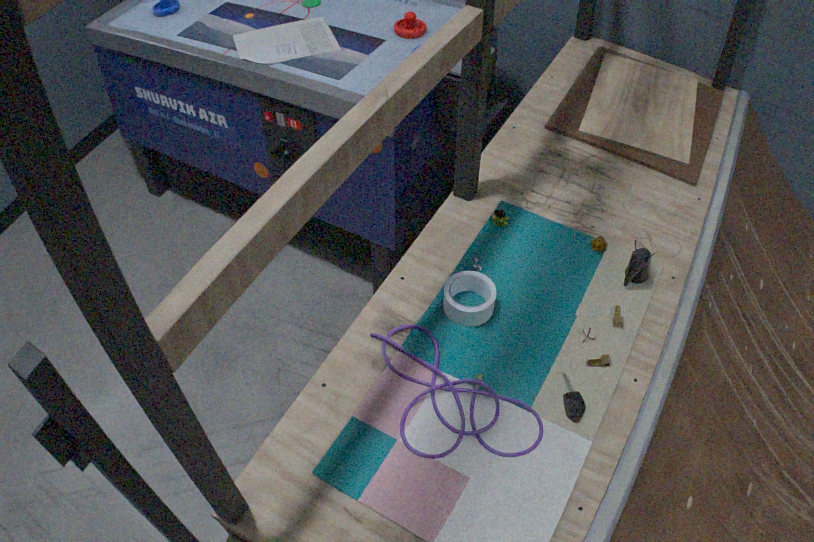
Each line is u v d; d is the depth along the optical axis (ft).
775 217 6.034
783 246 5.993
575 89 5.927
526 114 5.714
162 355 2.273
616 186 5.147
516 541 3.369
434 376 3.979
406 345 4.172
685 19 6.021
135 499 3.840
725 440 4.529
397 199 5.946
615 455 3.700
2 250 7.727
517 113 5.719
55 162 1.505
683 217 4.946
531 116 5.697
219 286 2.470
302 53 5.842
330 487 3.577
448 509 3.491
